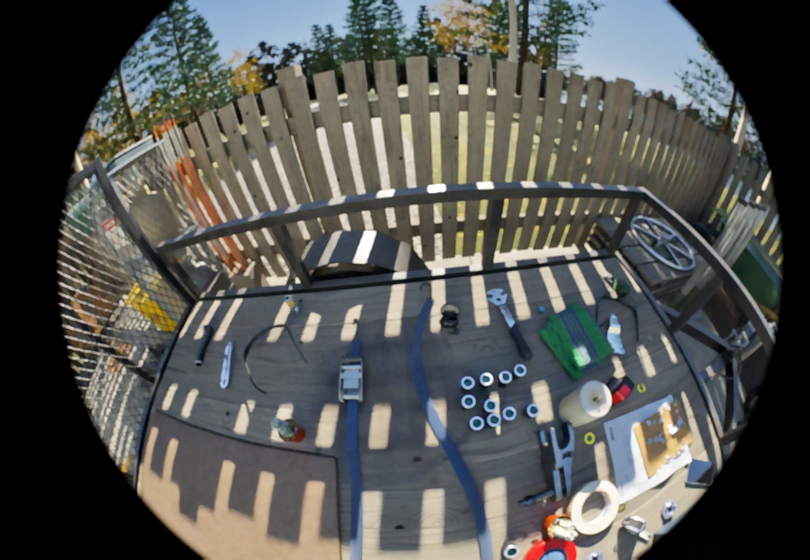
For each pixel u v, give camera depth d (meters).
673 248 1.002
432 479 0.363
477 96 0.834
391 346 0.603
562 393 0.461
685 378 0.383
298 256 0.679
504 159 1.050
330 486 0.343
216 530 0.195
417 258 0.944
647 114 0.803
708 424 0.254
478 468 0.371
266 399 0.488
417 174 1.082
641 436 0.325
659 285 0.890
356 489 0.343
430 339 0.611
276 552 0.204
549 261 0.773
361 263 0.750
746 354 0.336
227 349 0.577
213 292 0.763
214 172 0.896
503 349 0.573
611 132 0.991
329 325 0.658
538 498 0.280
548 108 0.861
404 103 0.857
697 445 0.233
